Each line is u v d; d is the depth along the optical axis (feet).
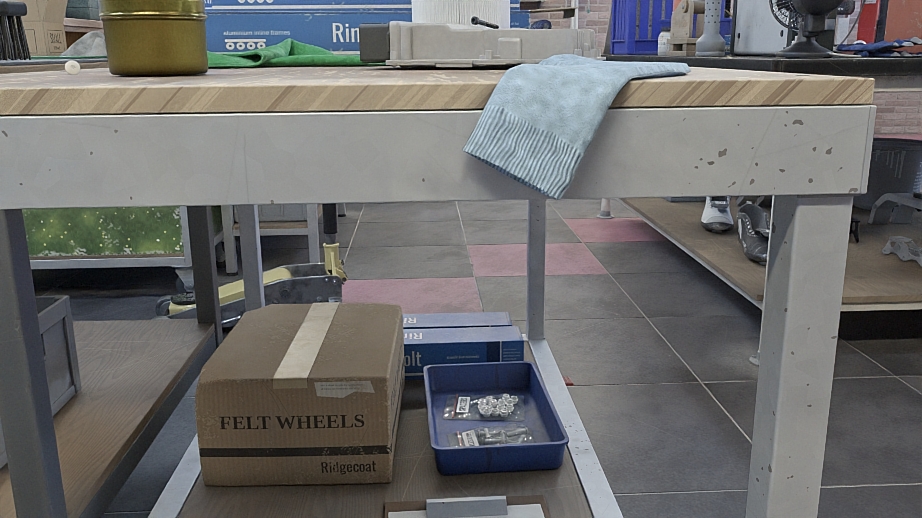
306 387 3.725
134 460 3.960
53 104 1.444
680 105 1.504
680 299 8.725
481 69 2.438
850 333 7.648
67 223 8.519
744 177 1.540
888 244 8.120
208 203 1.498
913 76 6.314
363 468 3.834
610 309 8.413
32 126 1.447
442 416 4.558
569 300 8.725
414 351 5.037
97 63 3.408
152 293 9.115
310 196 1.505
